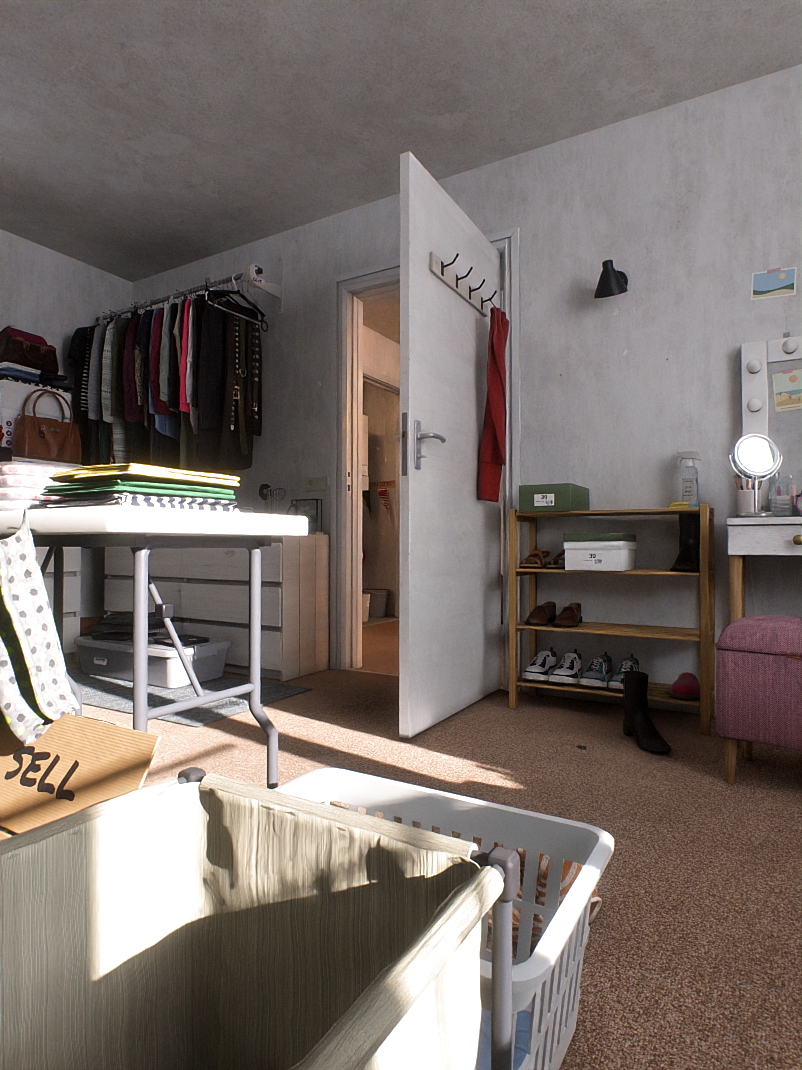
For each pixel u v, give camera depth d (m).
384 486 6.034
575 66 2.350
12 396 3.348
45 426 3.379
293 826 0.577
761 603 2.369
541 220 2.833
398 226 3.222
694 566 2.266
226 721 2.360
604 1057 0.803
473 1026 0.460
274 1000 0.590
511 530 2.568
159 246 3.798
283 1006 0.585
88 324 4.041
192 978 0.642
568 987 0.773
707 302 2.479
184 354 3.294
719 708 1.746
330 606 3.376
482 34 2.203
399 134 2.755
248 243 3.764
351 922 0.541
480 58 2.315
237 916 0.615
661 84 2.439
